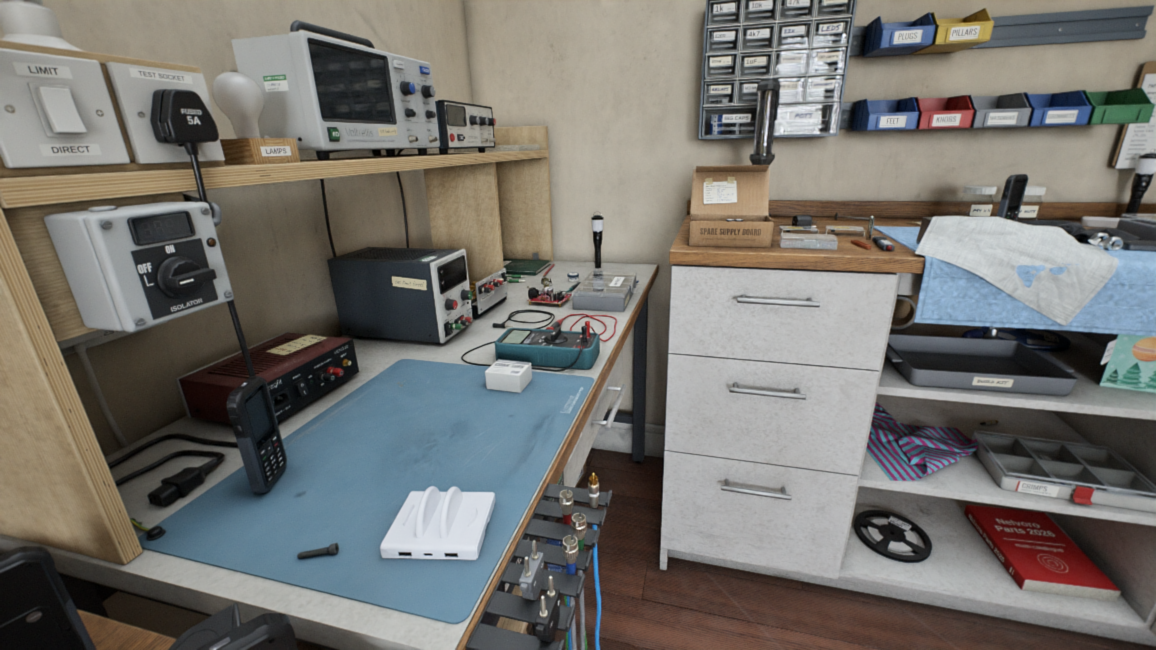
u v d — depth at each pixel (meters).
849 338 1.010
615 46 1.441
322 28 0.761
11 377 0.419
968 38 1.097
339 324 1.089
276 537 0.505
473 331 1.059
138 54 0.684
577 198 1.618
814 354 1.039
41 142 0.397
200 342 0.794
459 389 0.803
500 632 0.405
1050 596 1.136
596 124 1.526
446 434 0.678
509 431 0.682
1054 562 1.187
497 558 0.473
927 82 1.281
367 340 1.022
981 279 0.898
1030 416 1.377
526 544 0.494
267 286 0.907
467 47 1.544
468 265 1.357
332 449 0.650
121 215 0.410
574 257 1.689
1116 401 0.979
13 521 0.503
